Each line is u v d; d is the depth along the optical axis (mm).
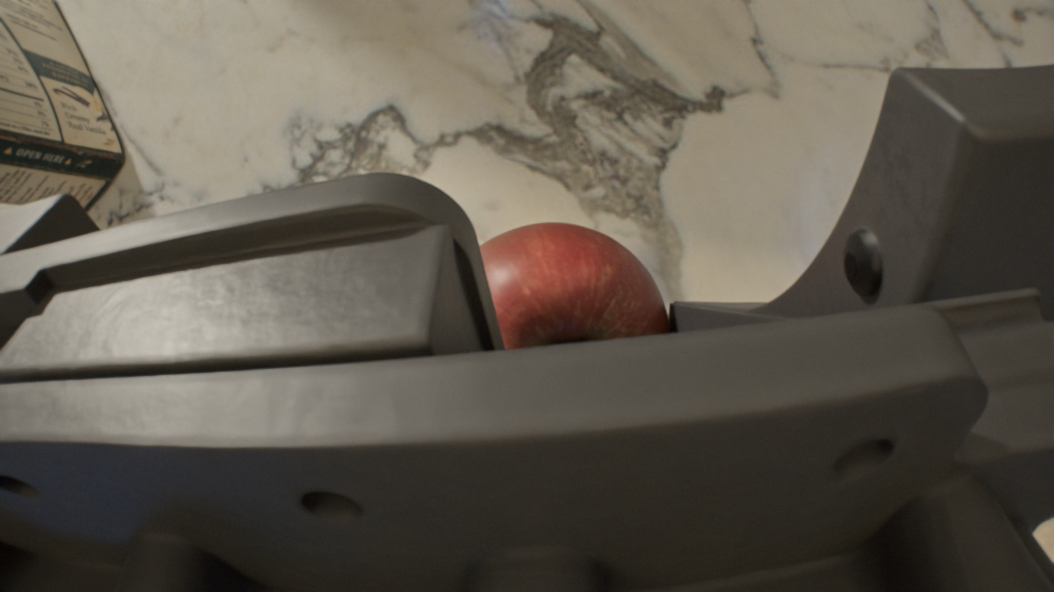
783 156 175
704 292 181
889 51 167
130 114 202
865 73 169
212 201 199
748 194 177
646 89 179
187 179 200
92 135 183
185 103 198
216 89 196
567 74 181
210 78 196
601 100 180
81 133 177
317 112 192
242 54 194
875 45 167
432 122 187
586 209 183
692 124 178
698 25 175
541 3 180
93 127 185
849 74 170
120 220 206
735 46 174
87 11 203
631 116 180
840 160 172
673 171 179
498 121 185
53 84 172
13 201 166
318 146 193
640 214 182
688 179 179
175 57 198
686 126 178
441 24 185
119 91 202
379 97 189
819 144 173
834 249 52
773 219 177
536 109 183
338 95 191
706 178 178
